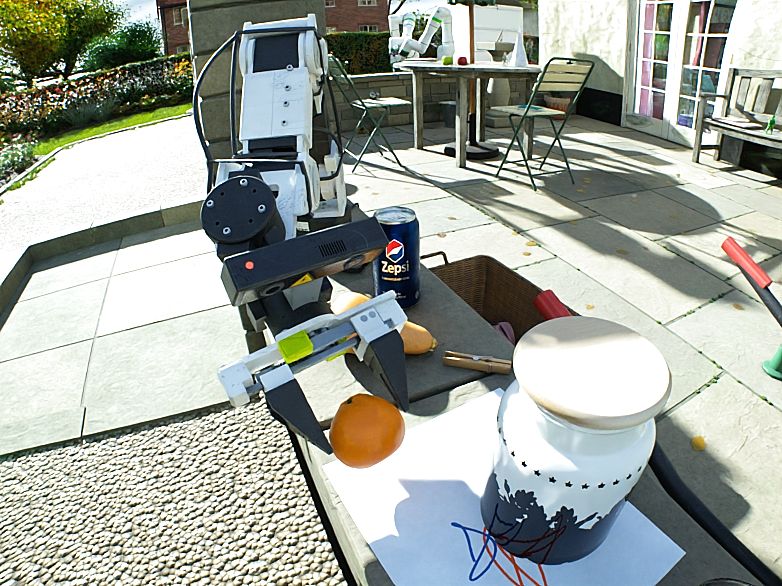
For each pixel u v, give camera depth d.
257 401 1.108
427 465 0.376
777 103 3.047
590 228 2.190
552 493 0.243
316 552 0.750
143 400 1.092
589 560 0.280
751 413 1.034
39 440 0.945
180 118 6.258
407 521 0.329
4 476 0.849
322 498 0.780
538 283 1.736
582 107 5.382
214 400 1.095
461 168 3.162
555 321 0.287
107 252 2.237
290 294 0.350
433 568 0.291
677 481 0.453
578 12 4.831
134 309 1.703
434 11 3.916
